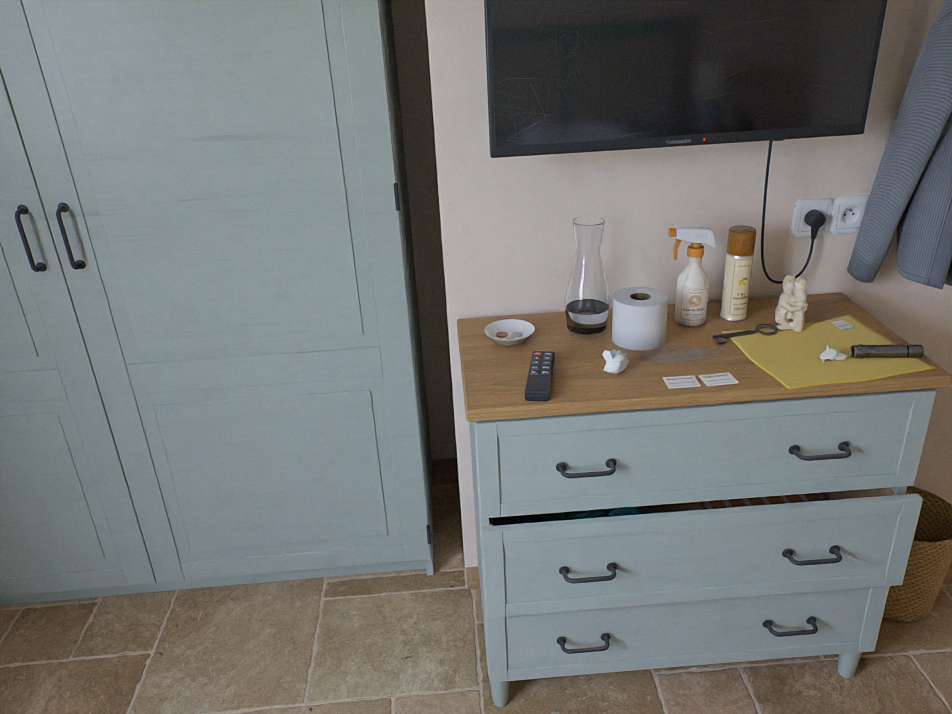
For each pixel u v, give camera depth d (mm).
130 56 1546
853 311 1712
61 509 1998
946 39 1479
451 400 2637
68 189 1650
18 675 1958
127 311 1777
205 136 1621
